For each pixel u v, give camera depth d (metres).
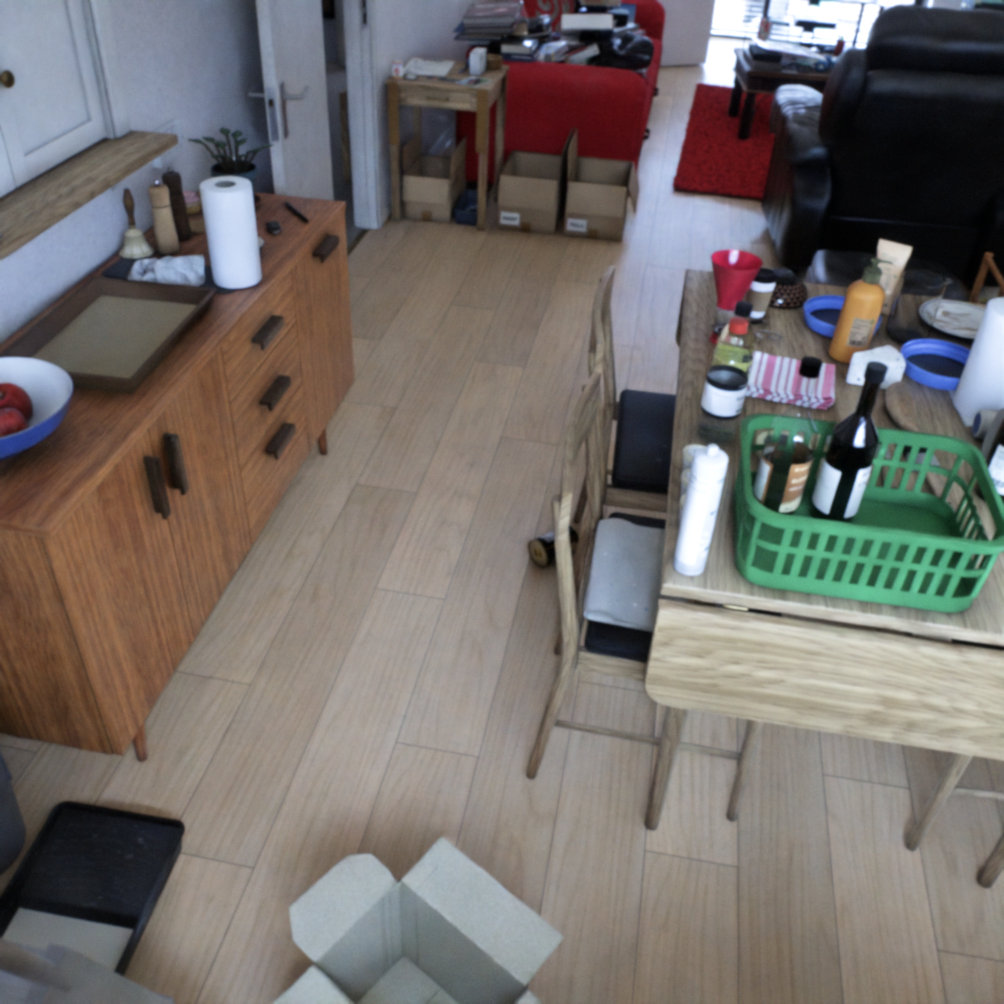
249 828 1.962
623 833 1.991
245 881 1.867
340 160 5.333
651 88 5.337
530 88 4.635
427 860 1.624
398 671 2.325
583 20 5.417
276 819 1.982
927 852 1.980
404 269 4.193
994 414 1.844
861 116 3.672
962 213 4.022
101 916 1.775
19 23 1.919
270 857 1.912
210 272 2.264
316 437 2.736
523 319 3.854
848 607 1.472
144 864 1.840
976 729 1.525
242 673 2.298
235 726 2.170
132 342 1.967
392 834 1.967
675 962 1.773
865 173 3.906
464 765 2.112
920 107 3.604
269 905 1.830
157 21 2.392
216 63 2.734
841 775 2.130
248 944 1.766
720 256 2.086
